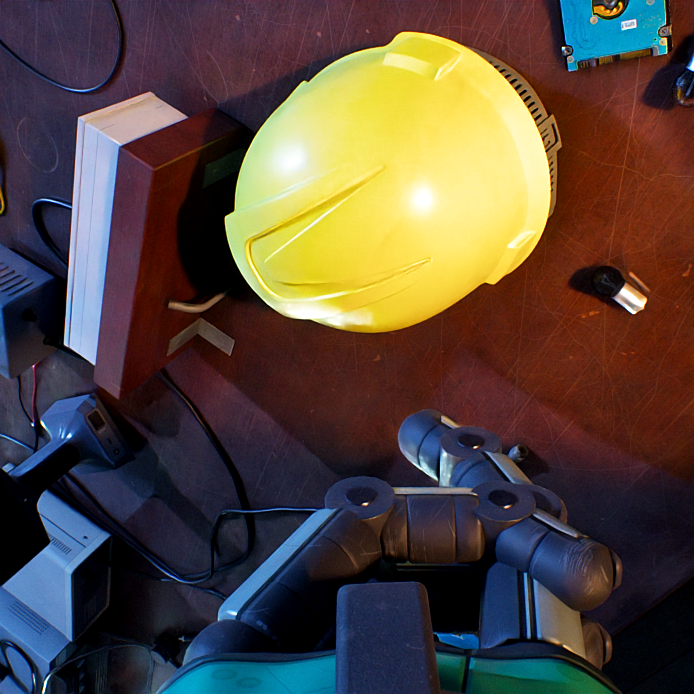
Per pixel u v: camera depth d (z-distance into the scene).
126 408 1.023
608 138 0.525
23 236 0.938
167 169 0.603
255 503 0.984
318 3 0.582
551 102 0.532
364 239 0.470
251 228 0.510
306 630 0.148
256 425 0.897
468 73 0.494
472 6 0.526
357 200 0.463
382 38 0.571
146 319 0.728
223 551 1.090
